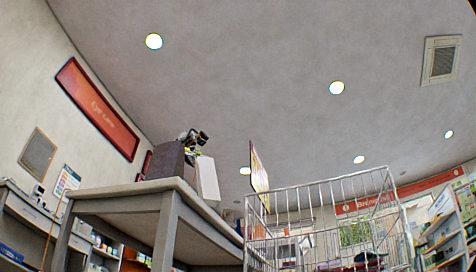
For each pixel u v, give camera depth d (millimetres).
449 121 3363
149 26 2550
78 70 2698
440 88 2845
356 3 2178
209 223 858
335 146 4039
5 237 1271
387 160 4330
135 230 1025
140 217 883
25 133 1822
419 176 4857
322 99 3286
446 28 2058
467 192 1964
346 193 5335
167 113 3607
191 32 2626
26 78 1872
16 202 1219
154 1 2312
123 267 2696
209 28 2586
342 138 3878
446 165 4517
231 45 2749
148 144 4065
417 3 1954
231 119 3659
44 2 2037
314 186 5063
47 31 2158
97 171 2809
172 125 3799
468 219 1666
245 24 2536
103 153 2989
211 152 4270
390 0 2041
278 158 4334
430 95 2988
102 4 2269
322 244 5138
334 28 2467
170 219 619
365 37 2487
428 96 3010
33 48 1955
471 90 2706
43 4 2026
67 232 740
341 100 3272
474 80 2531
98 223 931
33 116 1954
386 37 2428
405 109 3280
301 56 2803
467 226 1686
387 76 2867
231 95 3319
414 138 3793
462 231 1554
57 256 650
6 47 1549
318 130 3759
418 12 2042
